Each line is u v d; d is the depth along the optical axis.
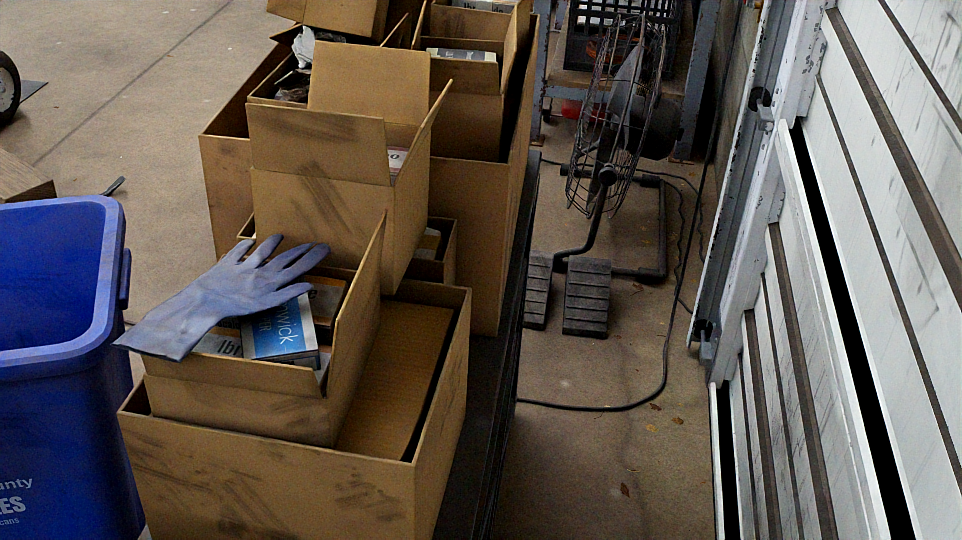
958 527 0.742
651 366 1.952
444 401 0.785
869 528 0.835
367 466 0.687
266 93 1.034
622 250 2.319
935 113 0.924
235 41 3.381
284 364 0.646
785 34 1.570
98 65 3.156
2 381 1.082
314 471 0.702
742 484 1.631
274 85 1.054
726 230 1.820
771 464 1.417
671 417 1.825
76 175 2.520
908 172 0.955
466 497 0.875
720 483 1.643
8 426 1.170
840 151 1.251
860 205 1.125
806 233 1.231
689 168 2.699
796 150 1.456
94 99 2.928
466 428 0.952
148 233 2.294
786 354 1.361
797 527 1.208
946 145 0.884
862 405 0.964
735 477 1.679
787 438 1.343
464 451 0.925
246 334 0.707
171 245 2.254
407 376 0.788
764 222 1.634
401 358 0.808
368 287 0.753
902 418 0.905
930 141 0.929
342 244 0.820
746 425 1.651
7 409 1.151
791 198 1.351
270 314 0.728
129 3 3.691
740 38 2.510
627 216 2.458
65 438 1.201
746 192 1.762
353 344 0.736
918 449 0.852
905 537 0.818
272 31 3.479
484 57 1.070
